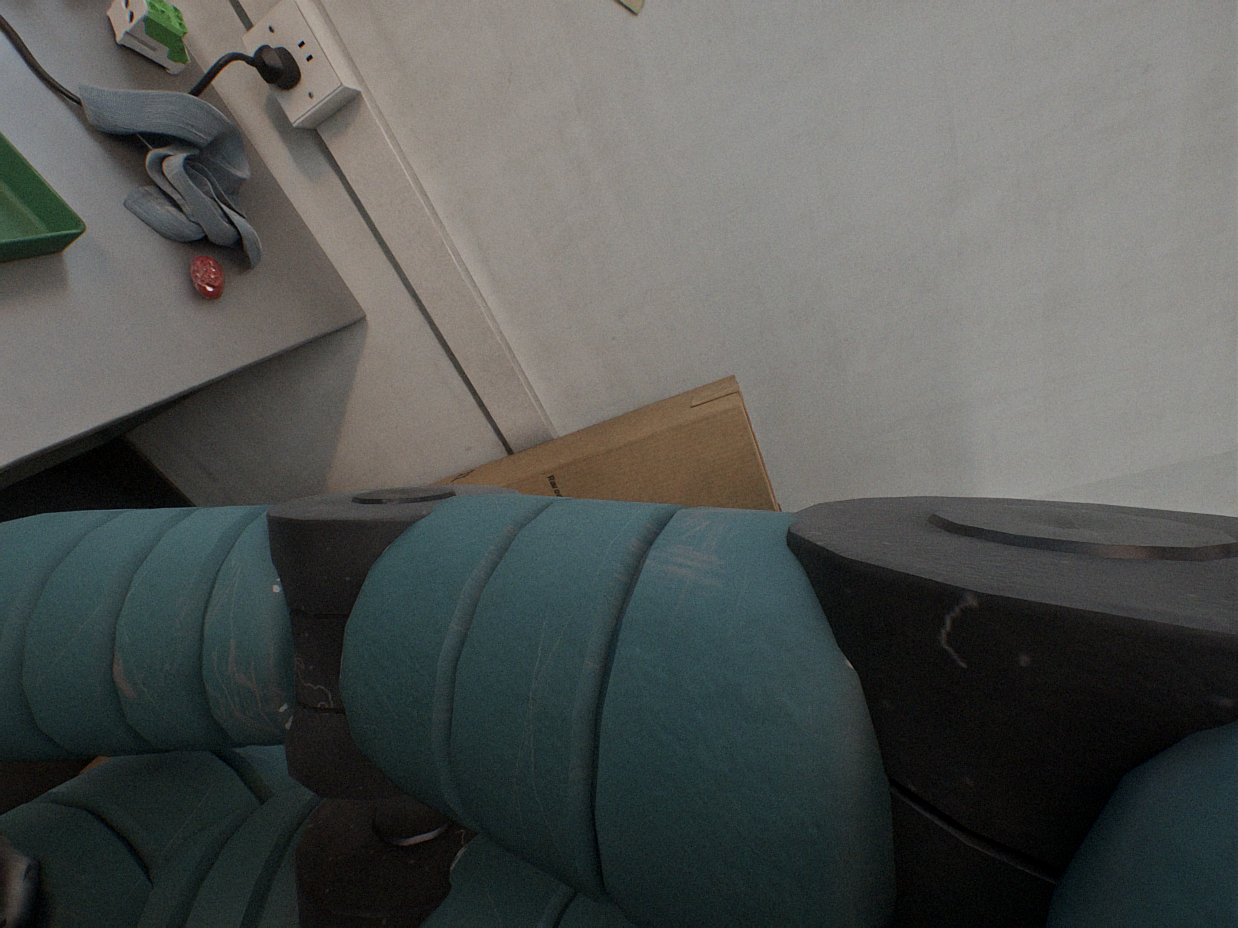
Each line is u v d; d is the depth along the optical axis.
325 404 0.823
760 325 0.648
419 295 0.671
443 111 0.572
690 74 0.520
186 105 0.460
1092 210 0.531
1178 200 0.516
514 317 0.693
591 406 0.750
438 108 0.571
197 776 0.057
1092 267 0.559
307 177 0.633
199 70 0.569
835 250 0.588
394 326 0.728
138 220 0.459
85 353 0.392
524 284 0.666
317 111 0.544
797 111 0.524
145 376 0.426
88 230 0.419
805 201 0.566
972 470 0.713
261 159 0.615
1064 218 0.539
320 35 0.508
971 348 0.625
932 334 0.623
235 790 0.057
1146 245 0.541
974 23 0.469
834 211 0.567
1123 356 0.604
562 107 0.553
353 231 0.662
